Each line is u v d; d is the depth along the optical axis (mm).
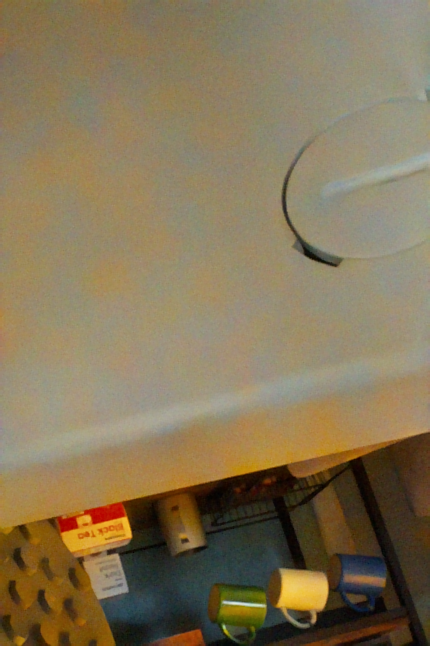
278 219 82
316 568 2715
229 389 76
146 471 82
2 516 87
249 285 80
